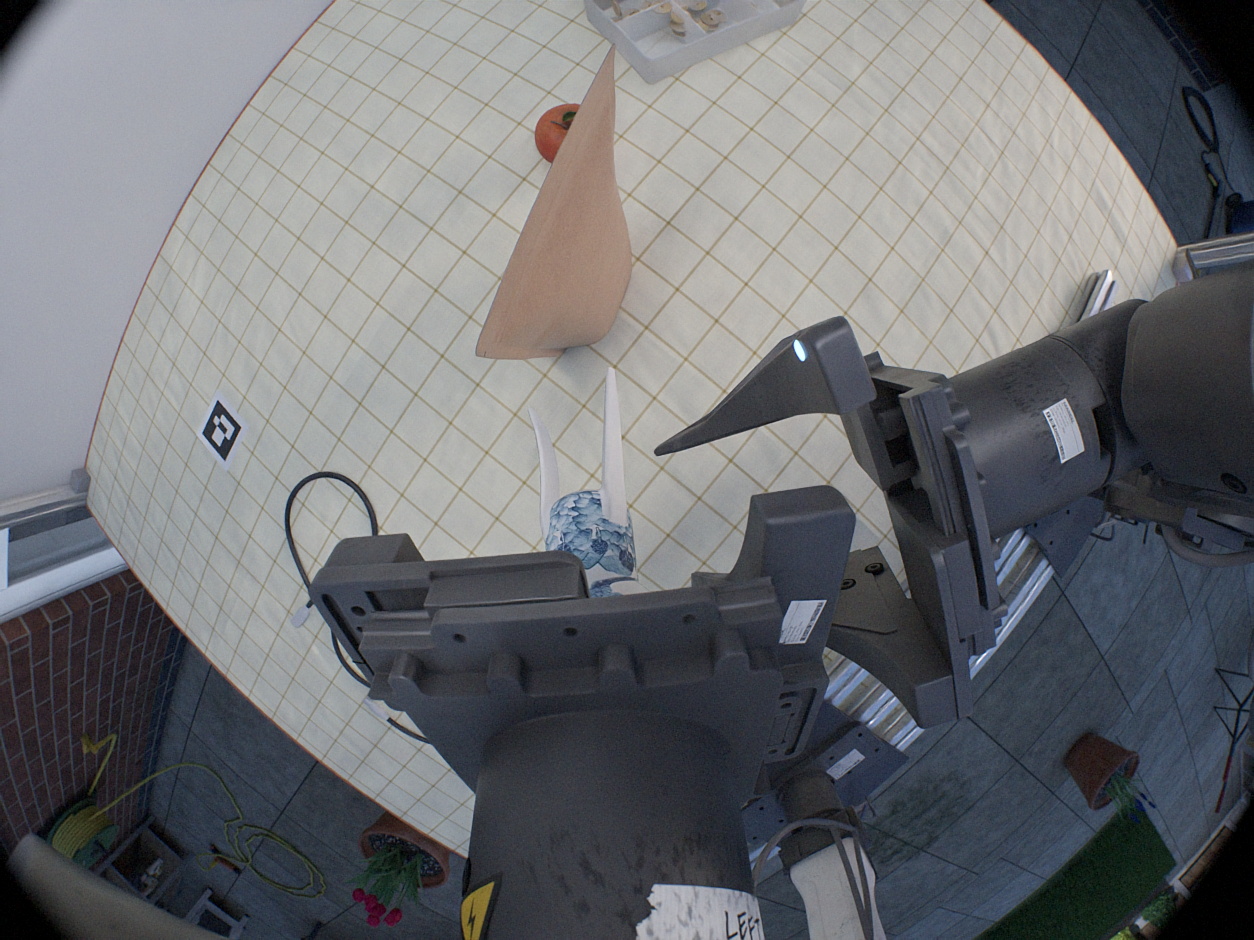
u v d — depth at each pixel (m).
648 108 0.402
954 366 0.422
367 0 0.385
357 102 0.408
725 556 0.460
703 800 0.073
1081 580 1.305
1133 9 0.855
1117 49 0.940
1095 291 0.375
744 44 0.384
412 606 0.096
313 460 0.465
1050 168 0.377
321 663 0.502
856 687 0.476
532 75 0.400
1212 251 0.298
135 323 0.454
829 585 0.103
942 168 0.392
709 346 0.433
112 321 0.427
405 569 0.092
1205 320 0.052
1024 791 1.458
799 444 0.442
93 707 0.969
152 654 1.263
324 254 0.434
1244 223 0.871
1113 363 0.098
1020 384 0.115
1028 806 1.474
